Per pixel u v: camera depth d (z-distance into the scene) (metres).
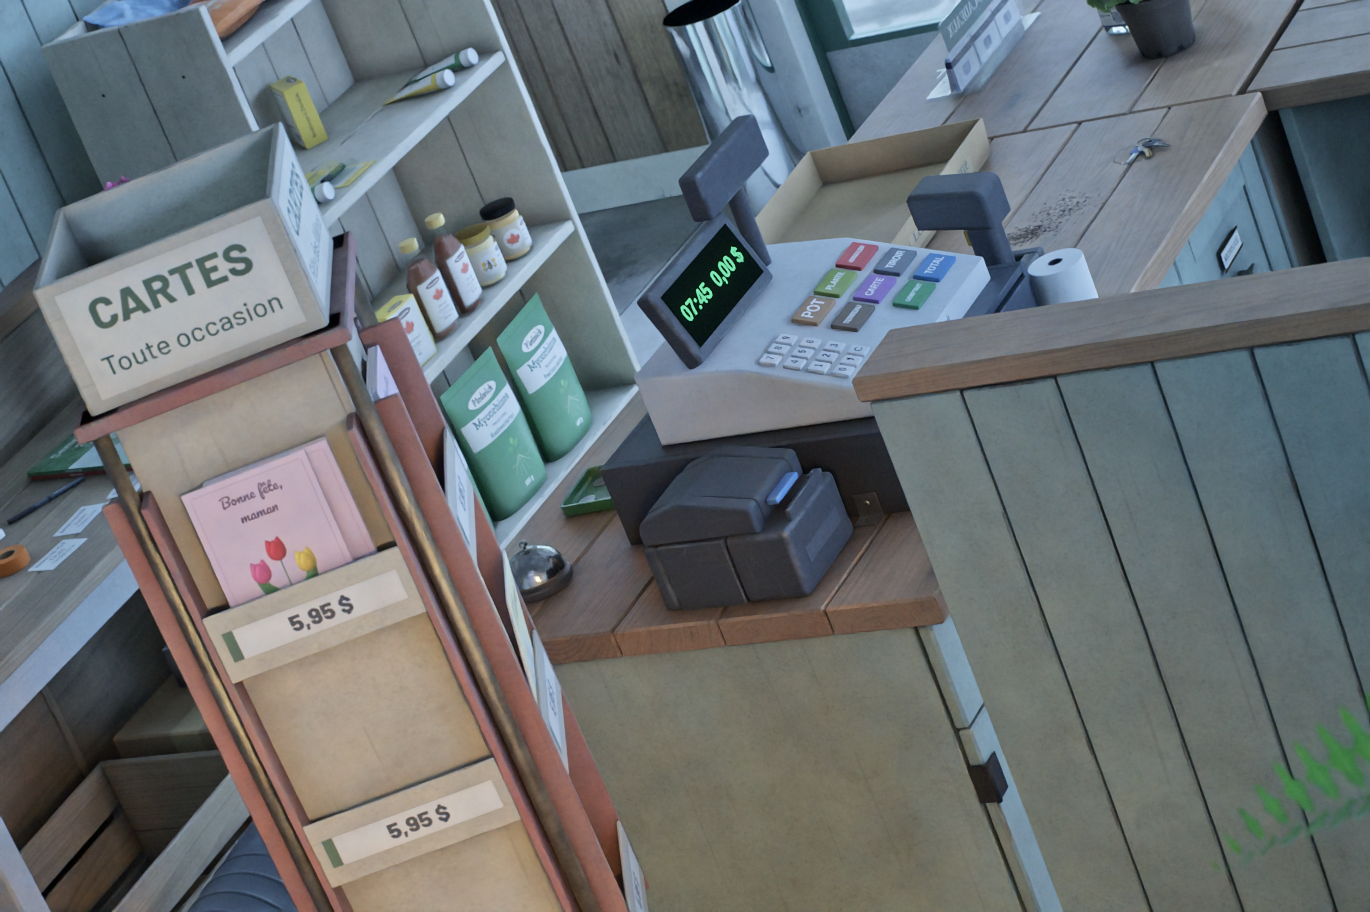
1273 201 4.918
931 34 7.822
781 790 4.073
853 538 4.018
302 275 3.225
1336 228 4.969
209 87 5.901
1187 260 4.592
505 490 6.487
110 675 6.169
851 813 4.048
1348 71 4.756
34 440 5.890
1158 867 3.860
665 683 4.061
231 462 3.301
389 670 3.395
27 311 6.089
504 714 3.400
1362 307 3.394
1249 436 3.527
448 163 6.781
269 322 3.239
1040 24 5.398
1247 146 4.820
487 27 6.581
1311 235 5.038
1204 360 3.503
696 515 3.930
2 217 6.063
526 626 3.617
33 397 6.083
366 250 6.738
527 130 6.665
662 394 4.132
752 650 3.982
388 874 3.478
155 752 5.822
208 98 5.914
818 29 7.936
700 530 3.939
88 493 5.561
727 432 4.122
